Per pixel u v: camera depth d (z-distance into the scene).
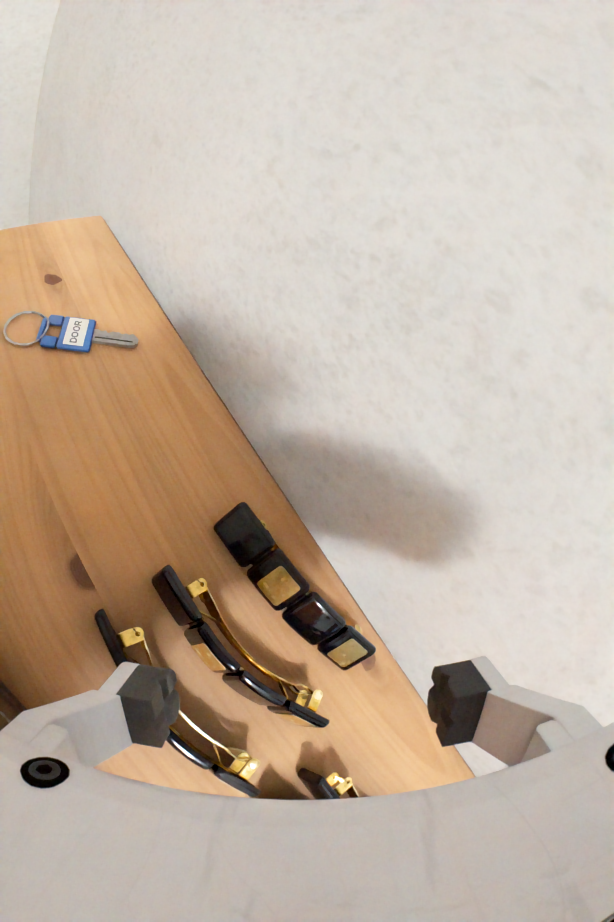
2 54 0.271
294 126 0.124
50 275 0.201
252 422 0.216
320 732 0.124
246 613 0.145
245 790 0.088
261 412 0.207
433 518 0.139
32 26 0.256
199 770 0.101
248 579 0.154
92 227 0.240
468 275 0.099
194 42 0.138
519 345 0.094
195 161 0.177
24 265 0.198
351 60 0.092
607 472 0.078
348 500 0.175
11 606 0.111
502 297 0.093
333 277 0.141
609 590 0.080
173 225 0.213
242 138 0.147
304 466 0.193
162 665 0.122
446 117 0.081
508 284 0.090
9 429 0.147
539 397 0.093
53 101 0.326
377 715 0.136
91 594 0.127
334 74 0.100
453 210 0.094
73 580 0.127
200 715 0.115
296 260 0.152
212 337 0.220
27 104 0.370
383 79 0.088
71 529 0.137
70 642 0.114
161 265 0.239
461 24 0.057
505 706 0.052
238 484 0.177
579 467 0.086
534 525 0.103
